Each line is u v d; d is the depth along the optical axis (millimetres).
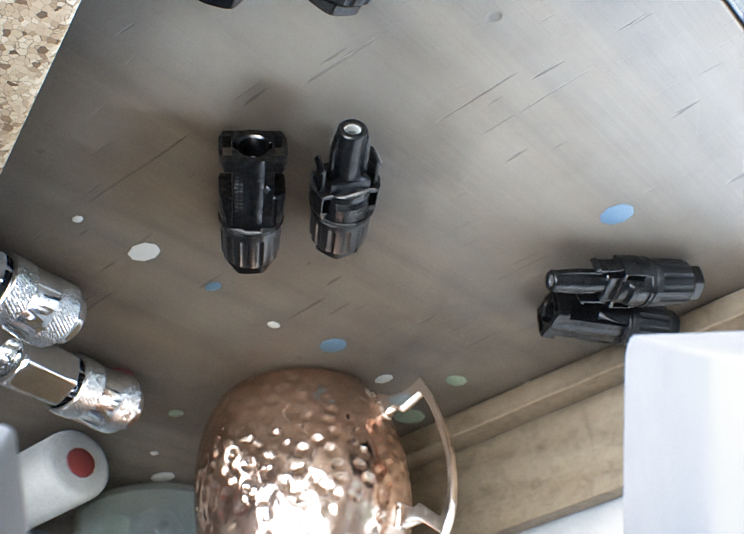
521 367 461
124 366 420
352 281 387
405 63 296
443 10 281
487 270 392
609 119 327
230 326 404
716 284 420
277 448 400
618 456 444
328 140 320
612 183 355
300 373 430
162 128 307
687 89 320
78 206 332
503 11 284
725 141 343
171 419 463
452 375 459
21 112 257
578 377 456
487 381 468
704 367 75
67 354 390
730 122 335
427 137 324
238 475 400
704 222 382
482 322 424
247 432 409
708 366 74
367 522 393
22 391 377
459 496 488
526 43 295
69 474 443
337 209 318
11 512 58
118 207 335
